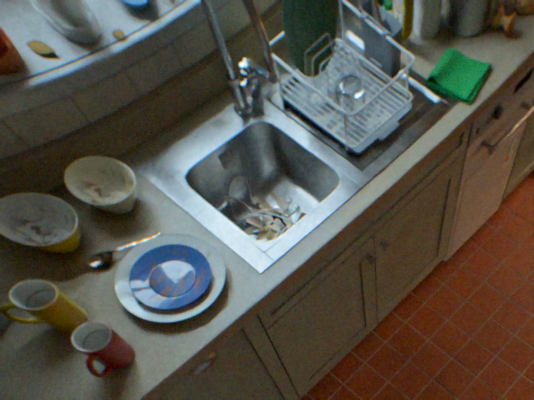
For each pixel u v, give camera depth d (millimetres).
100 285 1185
